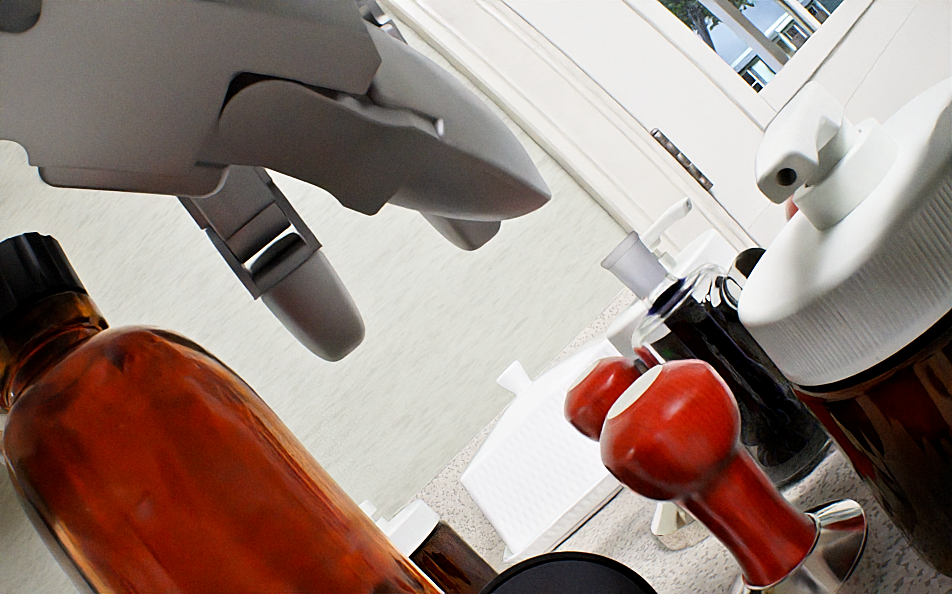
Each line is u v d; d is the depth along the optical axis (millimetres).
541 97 669
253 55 54
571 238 656
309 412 601
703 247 311
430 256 641
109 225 623
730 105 707
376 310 626
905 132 118
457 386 616
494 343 627
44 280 100
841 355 105
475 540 568
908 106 131
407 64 76
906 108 132
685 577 243
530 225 655
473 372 620
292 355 611
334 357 190
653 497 160
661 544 293
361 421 603
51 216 620
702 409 152
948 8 808
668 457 152
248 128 61
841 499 171
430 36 675
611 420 168
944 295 86
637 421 157
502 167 83
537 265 647
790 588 148
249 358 607
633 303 365
